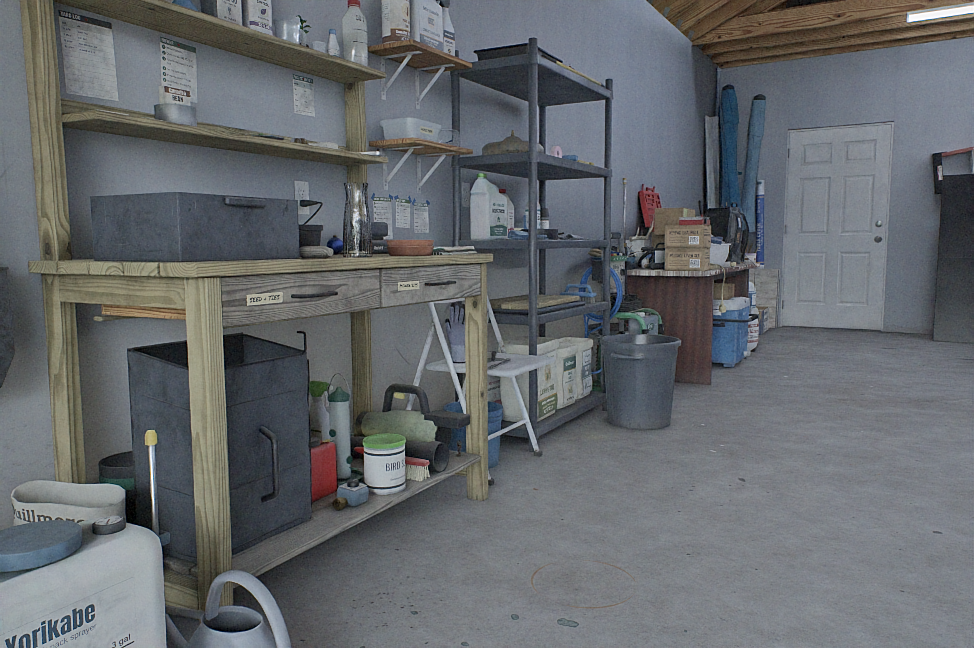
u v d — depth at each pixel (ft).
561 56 14.670
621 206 18.117
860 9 20.734
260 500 6.089
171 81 7.043
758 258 25.846
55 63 5.848
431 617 5.999
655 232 17.416
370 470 7.280
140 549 3.886
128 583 3.813
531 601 6.252
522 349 10.845
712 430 11.845
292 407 6.358
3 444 5.895
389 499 7.128
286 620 5.978
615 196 17.718
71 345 6.047
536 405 10.613
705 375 15.585
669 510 8.339
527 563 6.985
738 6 22.148
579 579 6.651
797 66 25.027
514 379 10.536
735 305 17.365
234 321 5.336
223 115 7.586
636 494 8.867
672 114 21.525
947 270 22.118
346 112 9.107
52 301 5.998
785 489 9.035
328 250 6.247
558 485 9.207
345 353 9.393
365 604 6.223
